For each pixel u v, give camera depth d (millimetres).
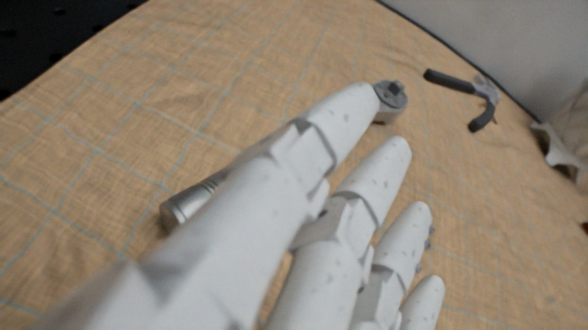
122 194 161
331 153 63
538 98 577
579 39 468
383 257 74
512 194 329
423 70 417
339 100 69
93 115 180
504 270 243
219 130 213
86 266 130
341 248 56
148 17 260
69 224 137
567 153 437
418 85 378
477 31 530
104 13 244
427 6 535
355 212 67
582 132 411
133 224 154
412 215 85
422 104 350
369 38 404
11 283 110
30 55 185
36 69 181
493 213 286
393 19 509
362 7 480
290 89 268
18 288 110
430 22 558
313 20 371
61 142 160
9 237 119
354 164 244
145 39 240
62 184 147
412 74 390
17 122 153
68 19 222
